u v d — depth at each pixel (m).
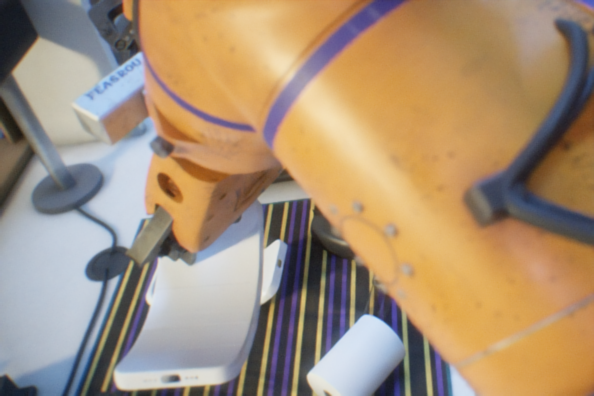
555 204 0.200
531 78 0.226
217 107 0.289
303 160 0.236
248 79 0.238
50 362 0.749
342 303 0.755
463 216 0.210
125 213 0.933
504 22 0.243
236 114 0.292
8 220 0.957
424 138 0.213
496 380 0.218
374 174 0.219
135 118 0.409
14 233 0.933
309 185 0.243
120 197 0.962
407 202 0.215
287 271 0.804
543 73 0.228
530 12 0.250
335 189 0.231
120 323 0.778
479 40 0.226
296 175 0.249
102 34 0.525
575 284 0.203
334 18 0.220
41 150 0.928
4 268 0.880
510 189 0.200
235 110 0.289
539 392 0.209
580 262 0.204
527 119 0.217
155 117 0.328
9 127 1.069
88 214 0.934
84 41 0.972
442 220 0.212
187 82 0.282
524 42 0.236
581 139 0.222
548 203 0.200
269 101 0.234
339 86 0.219
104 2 0.534
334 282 0.780
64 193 0.968
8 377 0.682
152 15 0.268
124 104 0.396
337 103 0.220
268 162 0.347
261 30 0.228
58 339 0.773
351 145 0.220
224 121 0.298
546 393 0.208
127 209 0.939
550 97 0.224
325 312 0.748
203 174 0.366
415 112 0.214
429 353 0.688
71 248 0.892
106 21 0.530
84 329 0.780
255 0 0.225
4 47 0.851
